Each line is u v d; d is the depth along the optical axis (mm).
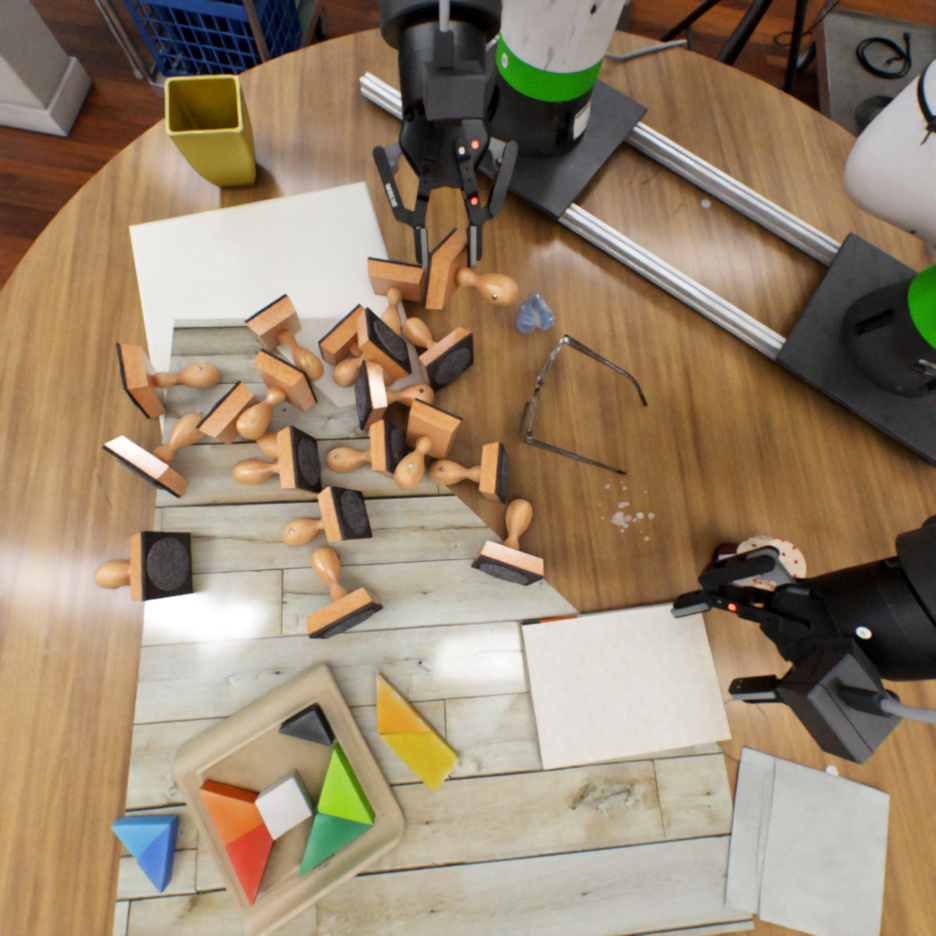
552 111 513
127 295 522
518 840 415
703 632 455
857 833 429
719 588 344
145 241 539
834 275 549
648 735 429
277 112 594
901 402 512
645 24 1728
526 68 477
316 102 602
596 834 420
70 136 1438
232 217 554
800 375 516
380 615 454
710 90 645
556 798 425
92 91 1486
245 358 511
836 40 1554
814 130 638
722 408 530
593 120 584
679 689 440
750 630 473
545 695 432
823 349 522
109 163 562
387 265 486
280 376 436
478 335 535
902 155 347
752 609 318
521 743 434
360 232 558
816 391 542
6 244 1333
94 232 539
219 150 497
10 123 1420
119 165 562
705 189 598
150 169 563
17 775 408
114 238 538
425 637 452
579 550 482
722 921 410
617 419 520
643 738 428
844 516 507
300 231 554
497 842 413
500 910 401
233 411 442
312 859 380
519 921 400
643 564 483
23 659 430
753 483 511
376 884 400
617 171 602
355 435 498
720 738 432
